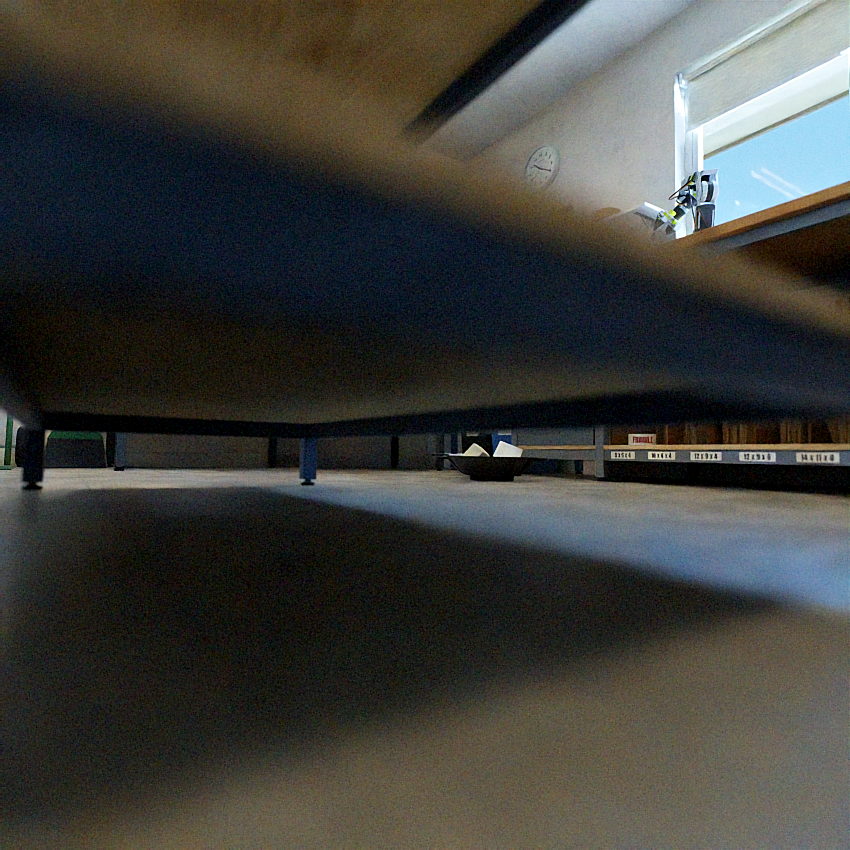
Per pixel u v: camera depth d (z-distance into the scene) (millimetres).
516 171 196
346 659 259
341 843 137
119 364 553
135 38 129
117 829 141
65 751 176
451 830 143
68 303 323
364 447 3831
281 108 148
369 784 162
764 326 301
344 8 907
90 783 160
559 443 2459
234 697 217
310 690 225
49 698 213
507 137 4000
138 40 130
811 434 1795
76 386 757
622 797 158
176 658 257
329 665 252
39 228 121
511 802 155
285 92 149
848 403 372
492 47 982
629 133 3121
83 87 127
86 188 126
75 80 127
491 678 240
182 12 921
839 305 348
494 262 194
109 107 129
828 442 1864
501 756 178
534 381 622
